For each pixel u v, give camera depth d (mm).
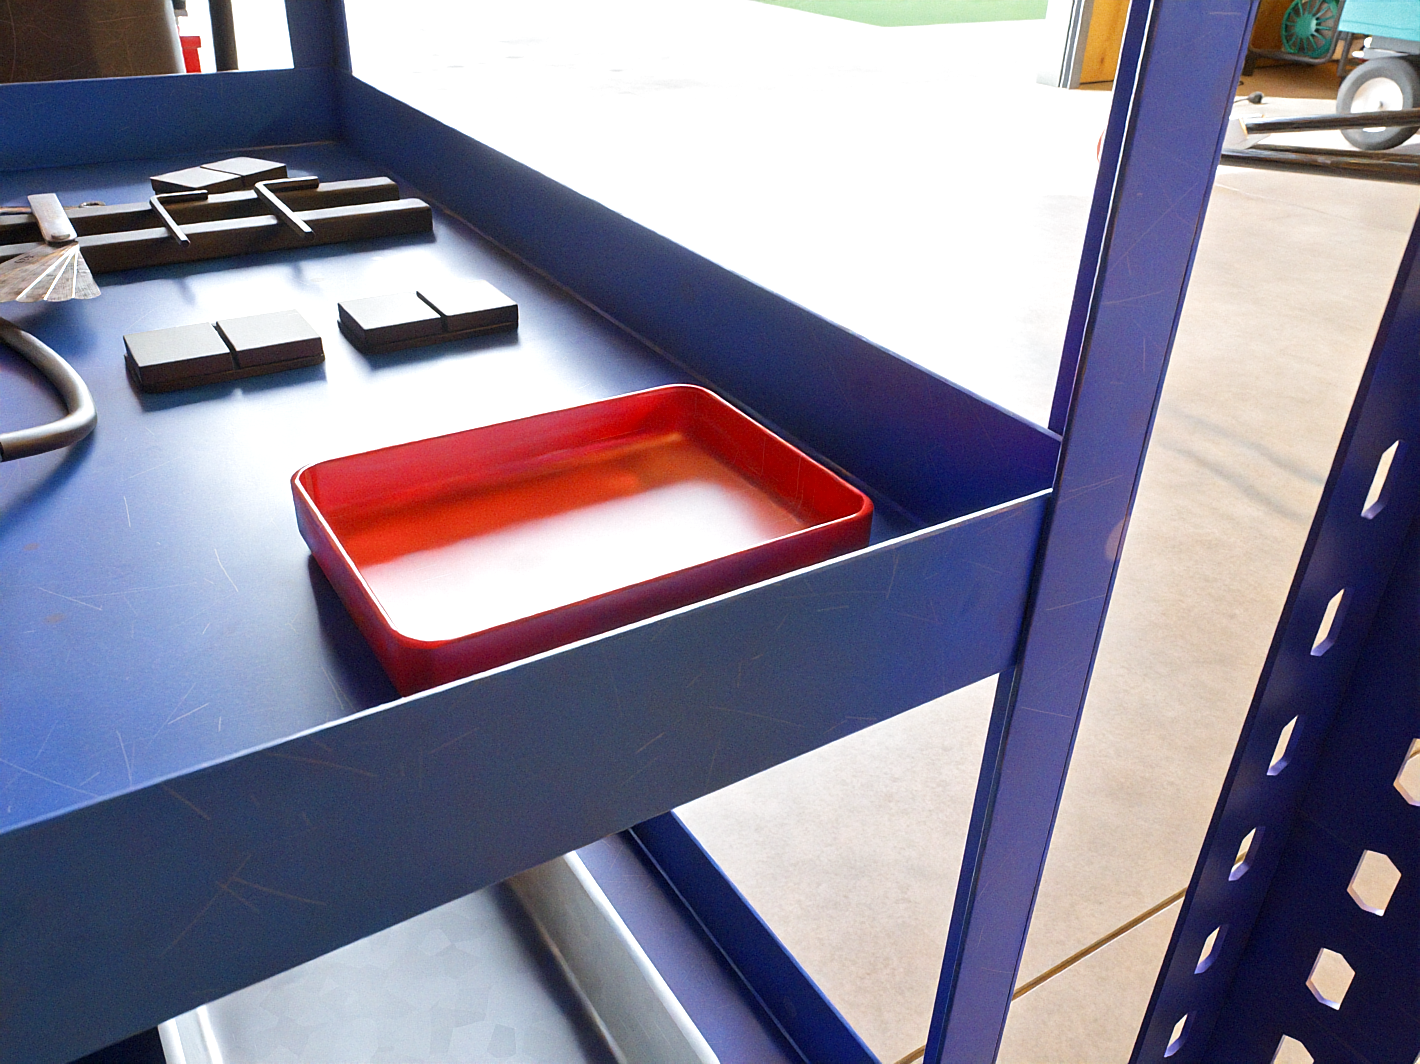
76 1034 223
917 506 412
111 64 989
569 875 622
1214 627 1187
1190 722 1054
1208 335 1934
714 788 294
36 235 644
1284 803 326
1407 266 231
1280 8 4499
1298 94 4089
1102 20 4026
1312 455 1547
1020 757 366
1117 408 309
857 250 2291
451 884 259
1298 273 2252
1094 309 287
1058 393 346
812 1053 596
